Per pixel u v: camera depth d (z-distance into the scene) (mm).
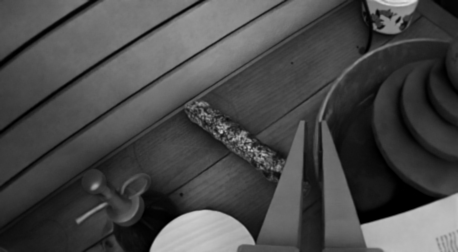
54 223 482
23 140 414
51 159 463
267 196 448
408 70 366
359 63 416
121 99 468
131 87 464
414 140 323
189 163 494
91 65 405
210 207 455
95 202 489
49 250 461
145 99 493
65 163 484
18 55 344
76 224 476
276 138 489
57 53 368
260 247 122
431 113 302
